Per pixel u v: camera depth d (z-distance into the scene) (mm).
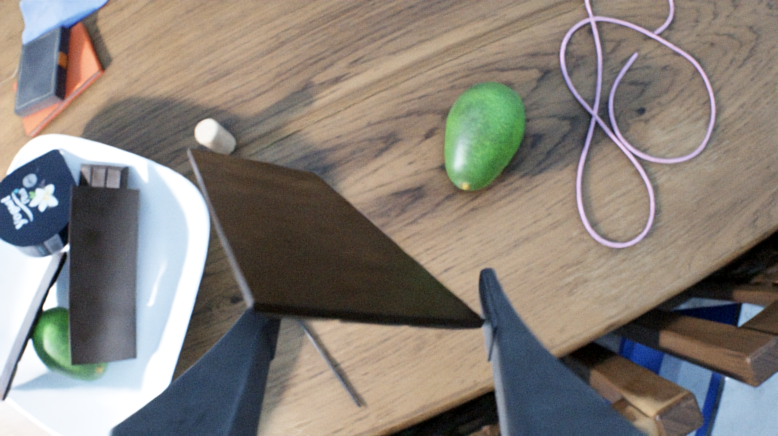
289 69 552
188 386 131
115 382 512
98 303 477
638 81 498
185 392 129
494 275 177
